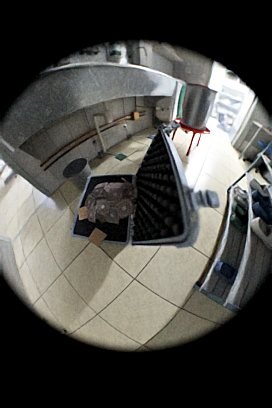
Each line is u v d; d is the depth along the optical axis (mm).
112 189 538
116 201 501
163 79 526
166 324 278
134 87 455
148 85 506
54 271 472
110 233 508
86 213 567
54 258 532
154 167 353
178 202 204
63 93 222
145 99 1047
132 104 1013
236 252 399
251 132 816
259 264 179
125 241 483
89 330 238
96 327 263
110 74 284
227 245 441
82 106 345
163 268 508
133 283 466
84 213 566
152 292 426
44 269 464
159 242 223
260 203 302
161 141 335
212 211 683
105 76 280
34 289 338
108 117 635
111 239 490
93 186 692
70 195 849
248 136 911
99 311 344
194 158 1057
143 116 1328
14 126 146
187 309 323
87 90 291
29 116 178
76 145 812
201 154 1111
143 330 263
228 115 2346
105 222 543
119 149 1203
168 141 286
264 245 217
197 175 902
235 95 1469
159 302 382
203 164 1002
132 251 581
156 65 677
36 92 131
